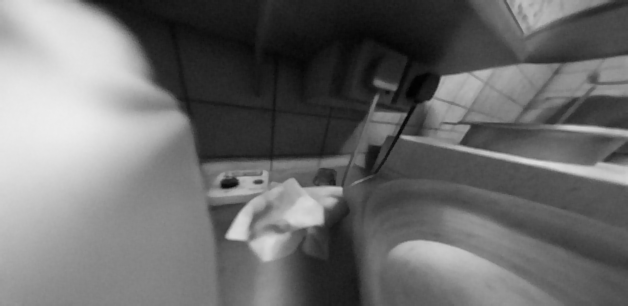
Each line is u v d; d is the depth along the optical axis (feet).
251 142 1.063
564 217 0.531
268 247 0.551
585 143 0.786
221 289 0.414
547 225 0.554
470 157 0.903
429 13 0.428
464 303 0.443
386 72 0.573
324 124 1.257
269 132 1.084
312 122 1.198
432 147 1.088
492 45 0.545
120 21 0.592
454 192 0.689
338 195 0.699
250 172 0.989
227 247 0.537
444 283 0.494
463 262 0.582
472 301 0.451
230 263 0.484
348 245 0.606
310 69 0.873
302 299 0.413
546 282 0.510
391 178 1.409
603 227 0.478
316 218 0.506
